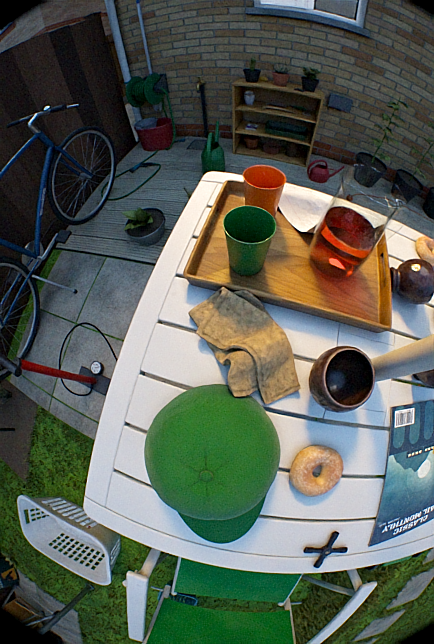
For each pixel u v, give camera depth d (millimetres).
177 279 399
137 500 275
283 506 270
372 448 293
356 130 1244
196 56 921
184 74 1100
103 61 765
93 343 1106
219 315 359
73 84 722
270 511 268
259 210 318
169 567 684
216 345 345
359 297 373
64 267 1279
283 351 326
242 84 979
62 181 1172
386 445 292
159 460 218
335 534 233
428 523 209
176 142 1723
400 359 224
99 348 1096
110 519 256
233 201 451
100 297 1194
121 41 674
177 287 393
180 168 1555
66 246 1341
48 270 1285
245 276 389
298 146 1462
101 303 1181
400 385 325
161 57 923
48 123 781
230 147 1651
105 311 1165
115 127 1389
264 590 386
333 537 231
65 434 926
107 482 282
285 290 380
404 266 334
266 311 370
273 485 284
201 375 344
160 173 1545
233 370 287
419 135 967
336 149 1501
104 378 1030
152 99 1185
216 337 348
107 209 1434
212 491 193
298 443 306
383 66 588
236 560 232
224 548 244
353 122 1186
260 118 1420
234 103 1147
